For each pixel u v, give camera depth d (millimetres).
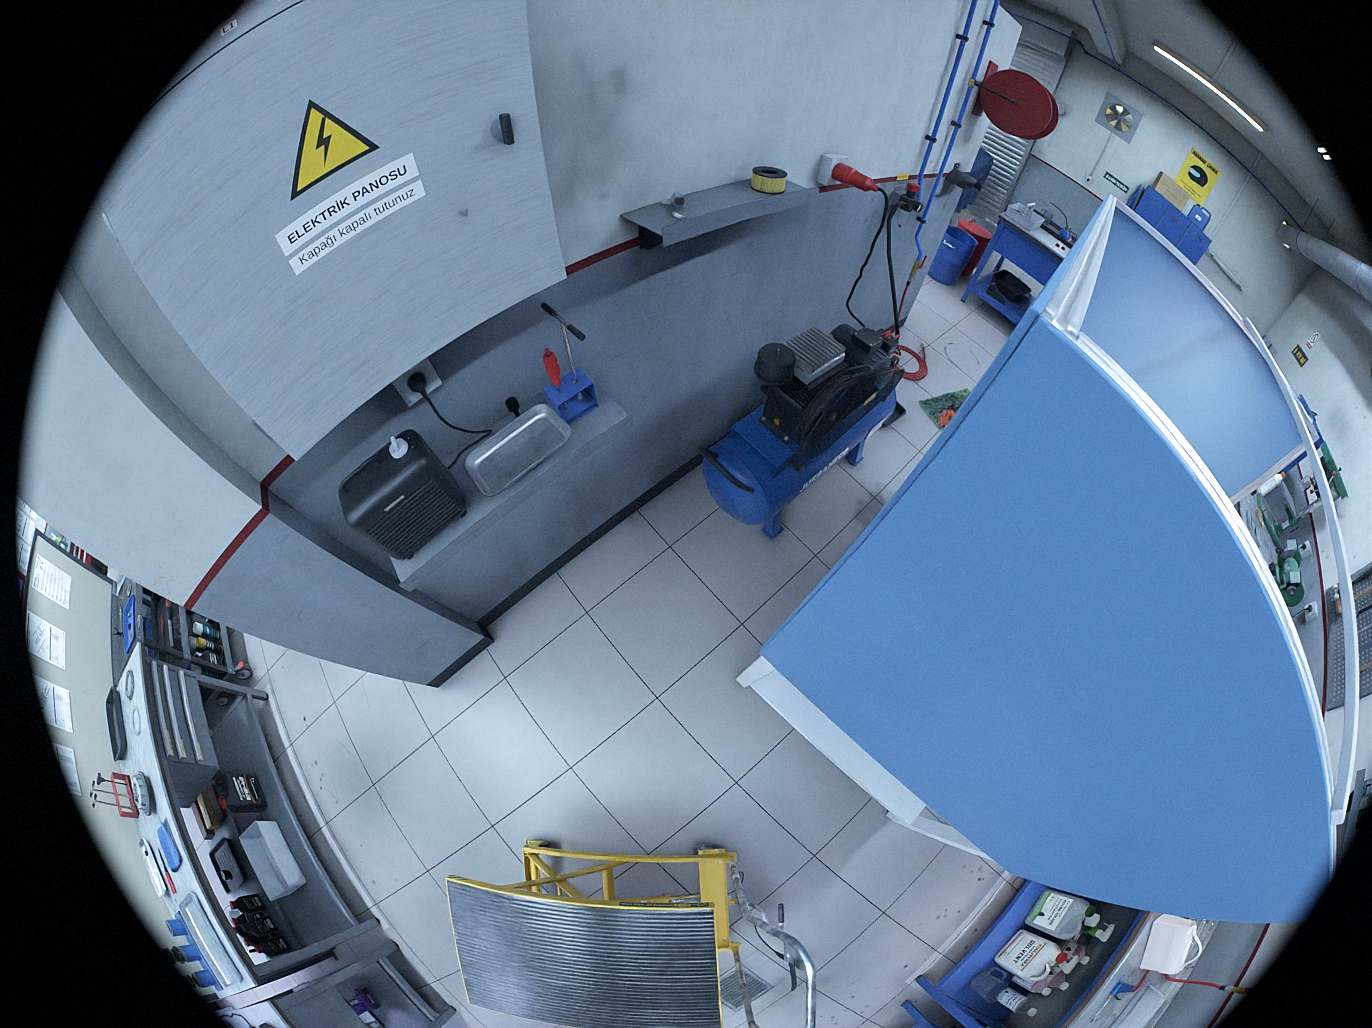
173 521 313
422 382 662
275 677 1330
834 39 599
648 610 1709
